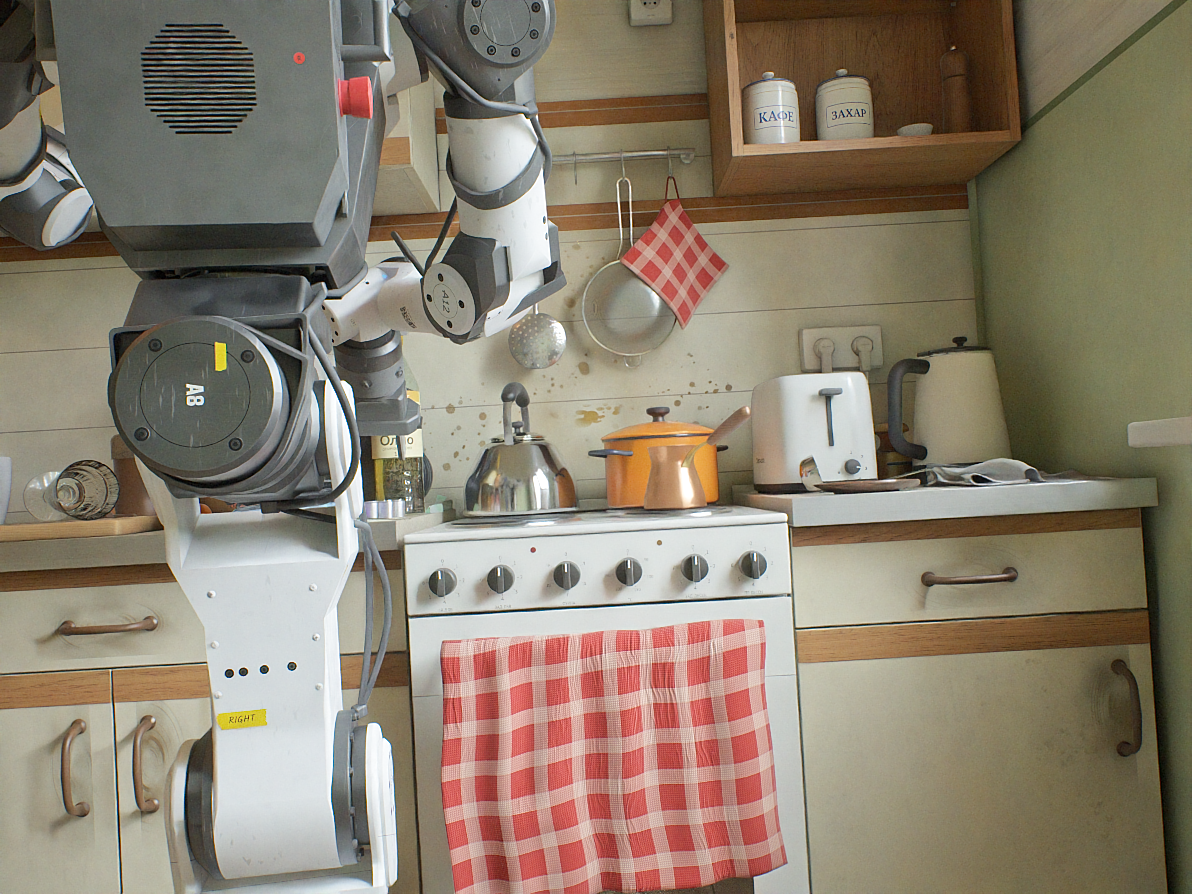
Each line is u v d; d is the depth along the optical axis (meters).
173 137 0.783
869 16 1.988
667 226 1.918
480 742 1.284
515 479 1.698
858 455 1.625
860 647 1.414
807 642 1.414
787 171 1.843
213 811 0.924
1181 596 1.371
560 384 1.978
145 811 1.405
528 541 1.362
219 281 0.825
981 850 1.408
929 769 1.410
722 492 1.973
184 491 0.885
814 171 1.852
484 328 1.122
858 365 1.960
